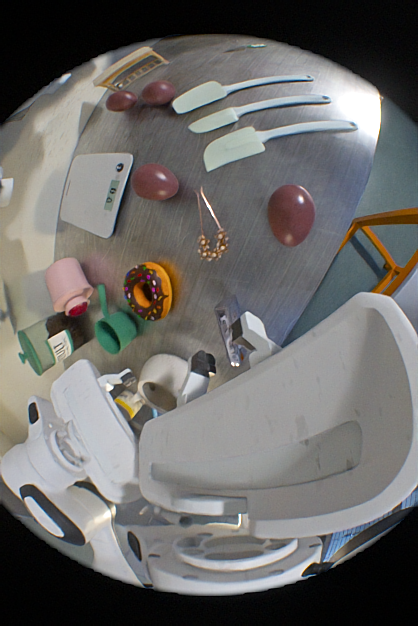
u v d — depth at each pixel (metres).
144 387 0.374
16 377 0.405
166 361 0.337
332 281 1.004
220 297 0.304
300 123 0.157
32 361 0.345
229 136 0.195
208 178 0.239
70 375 0.212
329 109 0.123
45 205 0.313
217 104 0.177
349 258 0.915
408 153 0.380
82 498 0.142
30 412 0.156
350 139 0.139
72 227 0.362
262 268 0.266
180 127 0.211
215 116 0.180
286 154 0.189
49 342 0.371
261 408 0.069
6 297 0.312
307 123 0.148
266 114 0.166
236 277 0.284
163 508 0.091
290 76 0.100
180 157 0.236
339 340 0.055
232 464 0.066
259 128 0.182
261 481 0.052
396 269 0.689
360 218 0.687
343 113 0.116
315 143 0.166
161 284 0.294
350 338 0.052
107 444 0.167
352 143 0.141
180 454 0.092
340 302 1.027
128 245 0.326
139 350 0.418
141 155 0.250
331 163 0.171
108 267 0.362
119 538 0.602
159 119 0.211
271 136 0.177
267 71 0.109
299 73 0.090
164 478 0.094
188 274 0.308
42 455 0.119
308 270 0.244
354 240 0.865
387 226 0.736
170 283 0.312
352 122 0.115
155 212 0.285
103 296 0.324
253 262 0.267
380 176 0.620
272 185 0.216
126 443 0.171
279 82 0.121
